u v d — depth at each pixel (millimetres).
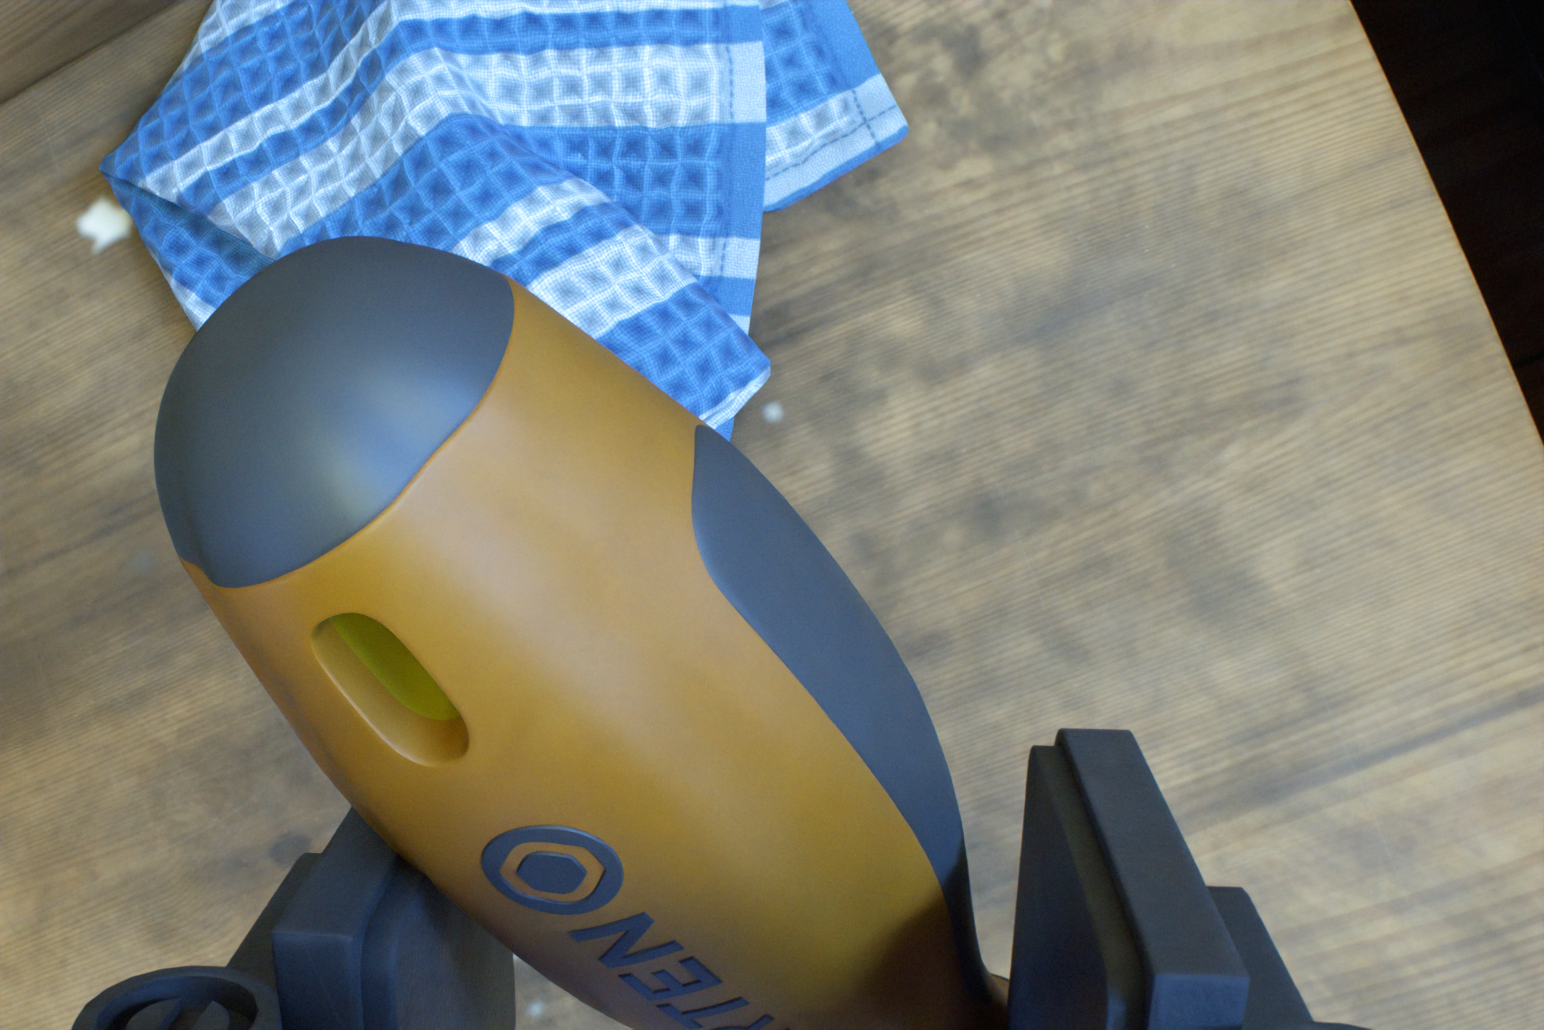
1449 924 376
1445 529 371
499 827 90
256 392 80
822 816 94
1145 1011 85
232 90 431
